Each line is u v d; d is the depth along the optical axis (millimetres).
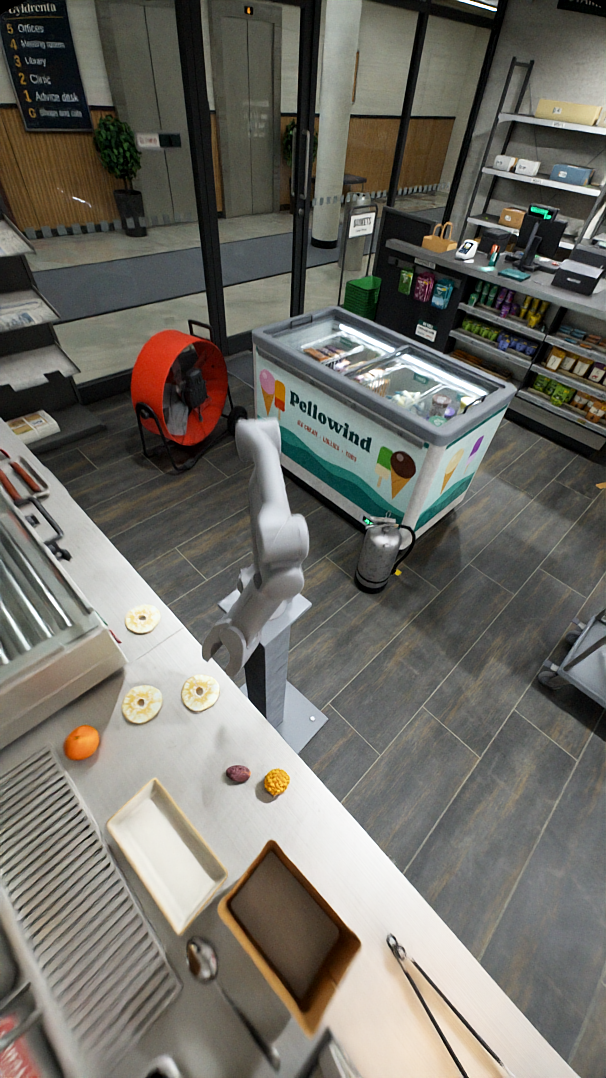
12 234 2185
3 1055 461
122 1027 562
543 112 3680
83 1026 554
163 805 725
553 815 1608
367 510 2331
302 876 559
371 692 1871
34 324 2599
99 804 722
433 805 1597
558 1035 1241
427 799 1609
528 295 3039
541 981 1313
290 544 578
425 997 604
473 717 1831
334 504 2569
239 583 934
